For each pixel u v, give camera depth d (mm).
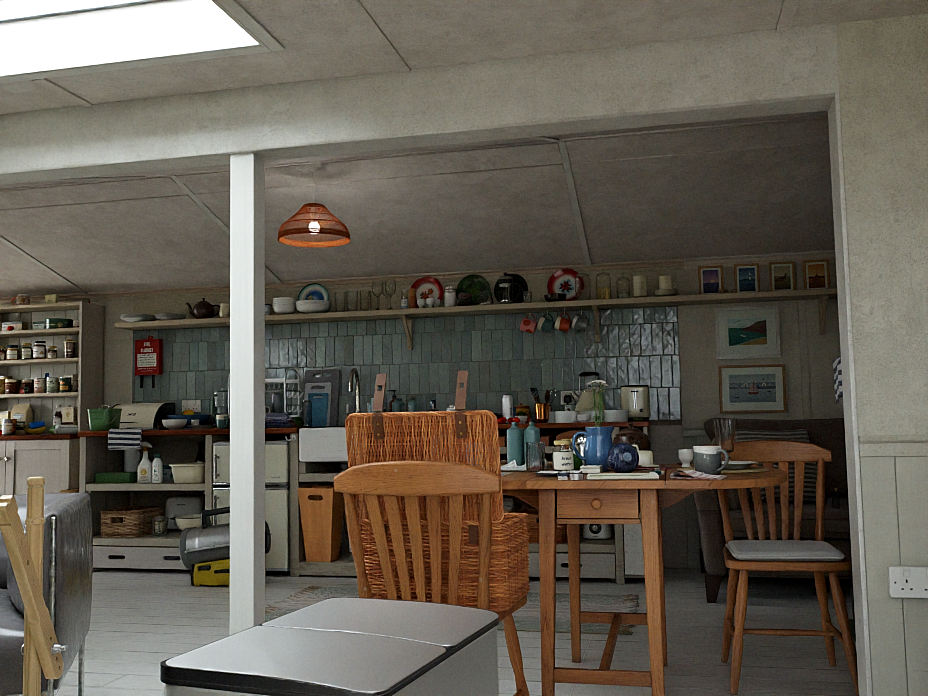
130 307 6473
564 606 4399
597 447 3025
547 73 2885
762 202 4890
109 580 5431
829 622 3250
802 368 5404
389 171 4754
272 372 6180
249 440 3042
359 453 2382
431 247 5581
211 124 3145
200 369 6305
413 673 1090
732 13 2623
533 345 5787
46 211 5329
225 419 5641
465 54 2881
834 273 5409
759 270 5508
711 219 5092
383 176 4805
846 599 4470
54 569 2177
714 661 3391
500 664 3408
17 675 2132
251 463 3034
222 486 5622
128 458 6083
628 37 2775
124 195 5125
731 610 3328
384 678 1057
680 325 5590
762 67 2734
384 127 2997
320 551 5403
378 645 1192
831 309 5397
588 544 5051
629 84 2822
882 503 2568
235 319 3087
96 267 6087
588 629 3908
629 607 4337
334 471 5979
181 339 6356
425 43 2791
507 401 5423
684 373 5563
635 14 2617
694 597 4590
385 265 5858
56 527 2188
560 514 2700
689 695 2986
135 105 3219
